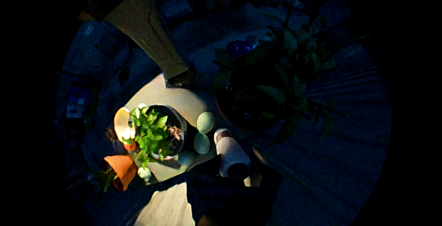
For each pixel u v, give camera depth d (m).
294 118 0.057
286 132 0.059
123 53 1.041
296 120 0.057
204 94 0.362
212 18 1.191
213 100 0.365
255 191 0.062
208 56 0.362
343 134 0.109
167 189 0.374
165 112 0.270
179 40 1.159
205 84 0.352
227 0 1.008
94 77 0.834
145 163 0.151
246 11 1.236
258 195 0.061
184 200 0.248
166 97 0.352
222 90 0.240
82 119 0.788
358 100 0.092
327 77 0.420
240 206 0.057
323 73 0.532
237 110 0.247
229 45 0.292
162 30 0.084
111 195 0.403
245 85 0.124
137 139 0.172
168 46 0.117
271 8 1.287
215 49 0.104
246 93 0.129
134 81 1.111
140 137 0.171
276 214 0.091
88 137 0.942
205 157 0.363
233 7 1.121
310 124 0.252
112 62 0.997
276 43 0.072
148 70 1.130
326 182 0.077
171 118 0.270
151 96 0.346
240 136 0.373
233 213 0.051
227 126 0.369
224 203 0.060
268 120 0.242
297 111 0.057
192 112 0.360
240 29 1.226
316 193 0.073
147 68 1.128
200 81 0.350
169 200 0.263
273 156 0.259
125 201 0.287
